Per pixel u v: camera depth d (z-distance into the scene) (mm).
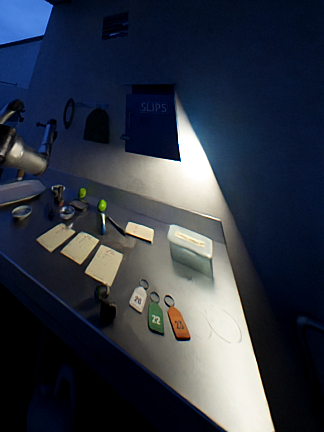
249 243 664
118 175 988
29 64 6360
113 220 784
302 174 680
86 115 1271
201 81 1007
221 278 534
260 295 603
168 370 331
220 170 796
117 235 689
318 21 877
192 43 1139
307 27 887
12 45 7705
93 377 695
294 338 541
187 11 1269
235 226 700
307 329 520
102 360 361
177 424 291
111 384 361
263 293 602
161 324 401
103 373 372
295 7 953
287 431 486
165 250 630
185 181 837
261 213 683
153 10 1428
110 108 1205
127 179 957
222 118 881
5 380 637
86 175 1073
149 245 648
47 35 2020
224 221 720
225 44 1038
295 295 572
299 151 710
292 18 936
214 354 358
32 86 1721
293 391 506
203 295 478
